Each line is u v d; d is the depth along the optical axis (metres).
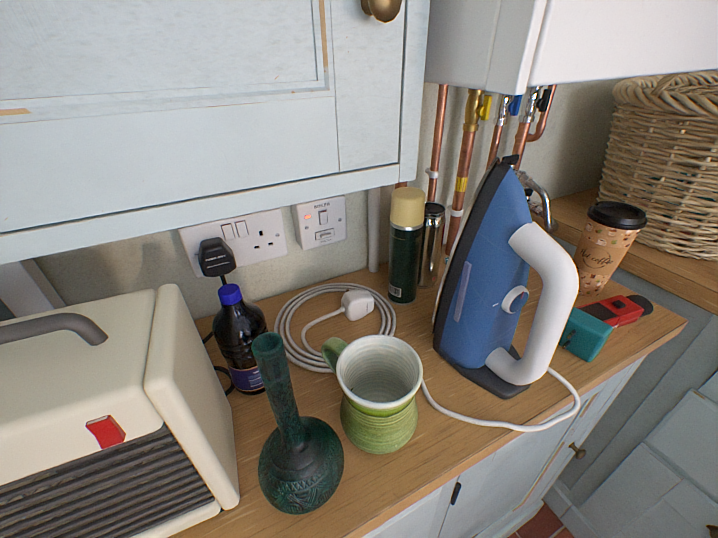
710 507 0.650
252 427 0.406
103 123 0.229
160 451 0.246
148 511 0.278
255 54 0.257
